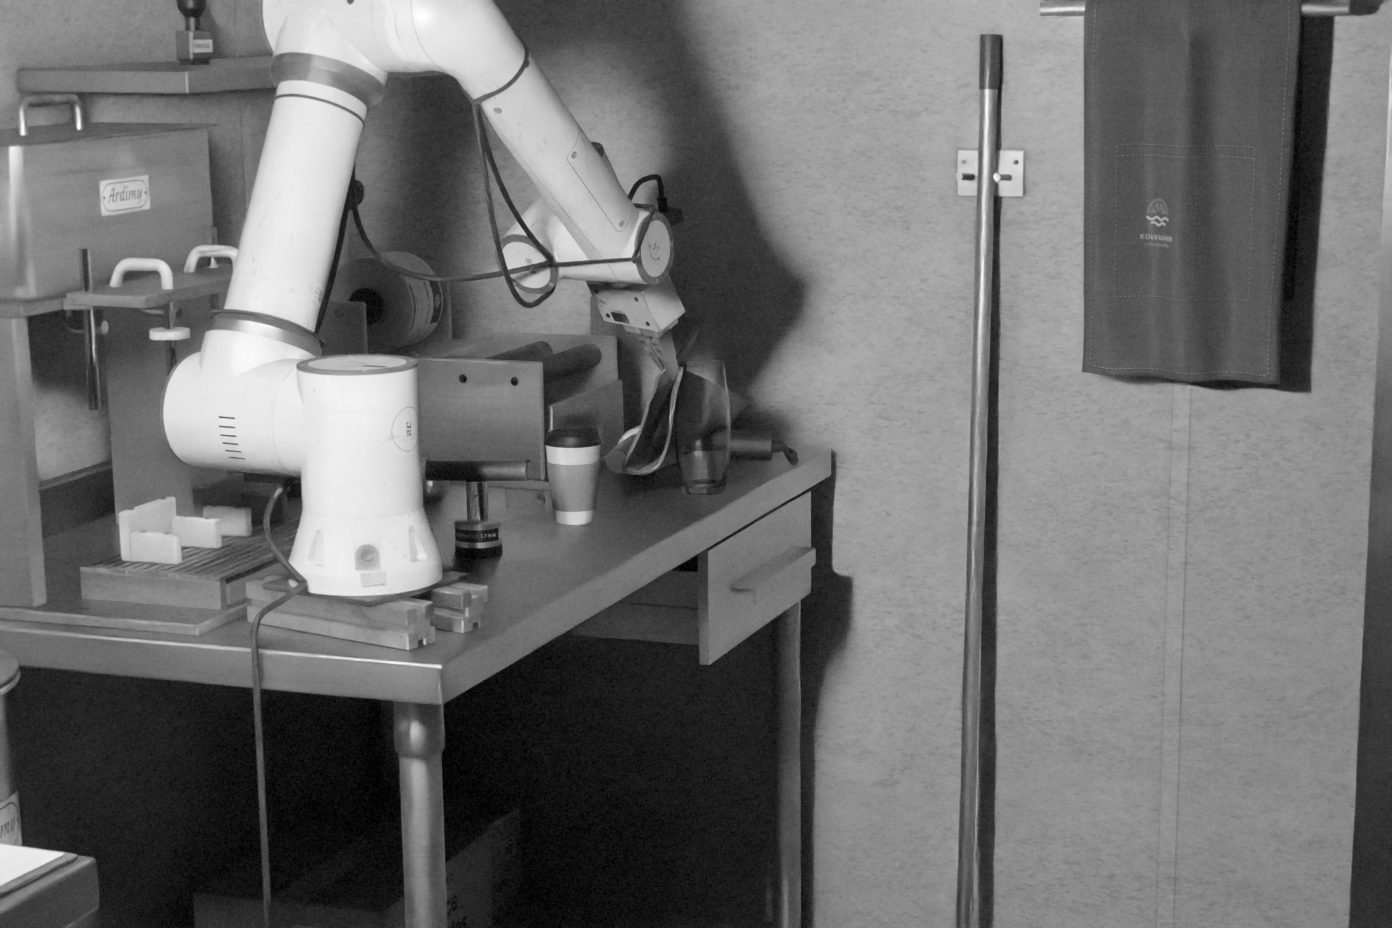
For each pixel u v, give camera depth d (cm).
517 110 263.1
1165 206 322.2
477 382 320.8
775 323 351.9
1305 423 332.0
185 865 338.1
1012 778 355.2
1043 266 338.5
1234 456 335.9
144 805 327.7
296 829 346.6
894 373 348.1
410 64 256.8
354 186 269.6
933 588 352.9
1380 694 254.7
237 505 280.4
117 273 259.0
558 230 287.1
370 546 246.1
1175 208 320.7
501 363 319.2
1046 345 340.6
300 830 346.1
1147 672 345.8
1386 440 249.2
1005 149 336.8
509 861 367.7
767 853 369.5
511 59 259.0
